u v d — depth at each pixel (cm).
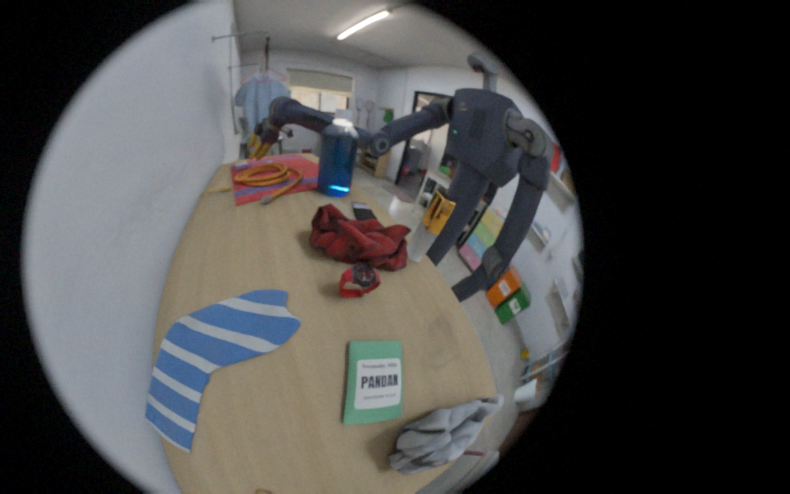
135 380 8.7
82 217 5.4
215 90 47.0
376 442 8.3
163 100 14.4
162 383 10.9
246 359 15.4
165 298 19.7
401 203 225.1
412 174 380.7
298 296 21.3
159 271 22.1
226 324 17.8
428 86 95.7
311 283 22.8
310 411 11.8
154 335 15.4
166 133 20.7
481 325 84.3
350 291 21.7
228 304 19.7
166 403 9.3
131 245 15.2
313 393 13.2
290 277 23.4
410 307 19.8
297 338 17.5
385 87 174.7
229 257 25.8
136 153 13.3
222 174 56.6
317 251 26.9
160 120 16.7
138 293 15.5
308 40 83.8
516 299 59.3
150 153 17.3
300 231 30.4
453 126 26.5
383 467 5.4
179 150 28.7
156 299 19.7
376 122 256.5
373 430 9.5
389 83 159.1
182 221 33.2
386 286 22.3
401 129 37.9
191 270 23.7
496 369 47.9
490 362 56.3
